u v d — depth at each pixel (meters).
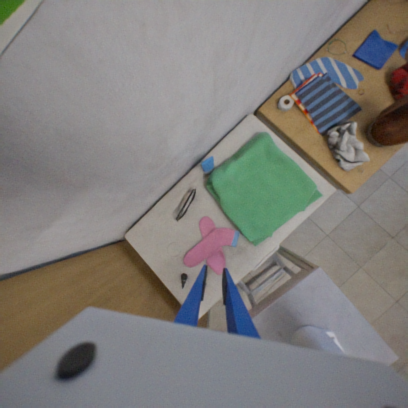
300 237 1.352
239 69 0.330
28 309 0.270
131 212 0.496
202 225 0.543
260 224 0.515
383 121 0.484
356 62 0.573
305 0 0.314
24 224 0.231
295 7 0.308
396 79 0.528
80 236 0.377
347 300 0.508
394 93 0.548
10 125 0.139
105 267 0.462
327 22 0.480
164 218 0.562
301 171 0.486
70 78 0.144
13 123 0.139
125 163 0.293
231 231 0.531
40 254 0.316
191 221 0.552
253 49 0.312
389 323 1.242
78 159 0.214
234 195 0.516
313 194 0.497
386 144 0.511
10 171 0.166
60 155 0.192
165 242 0.556
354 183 0.545
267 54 0.366
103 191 0.309
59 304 0.309
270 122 0.598
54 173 0.204
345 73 0.569
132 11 0.140
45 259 0.343
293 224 0.517
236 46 0.271
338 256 1.312
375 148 0.546
